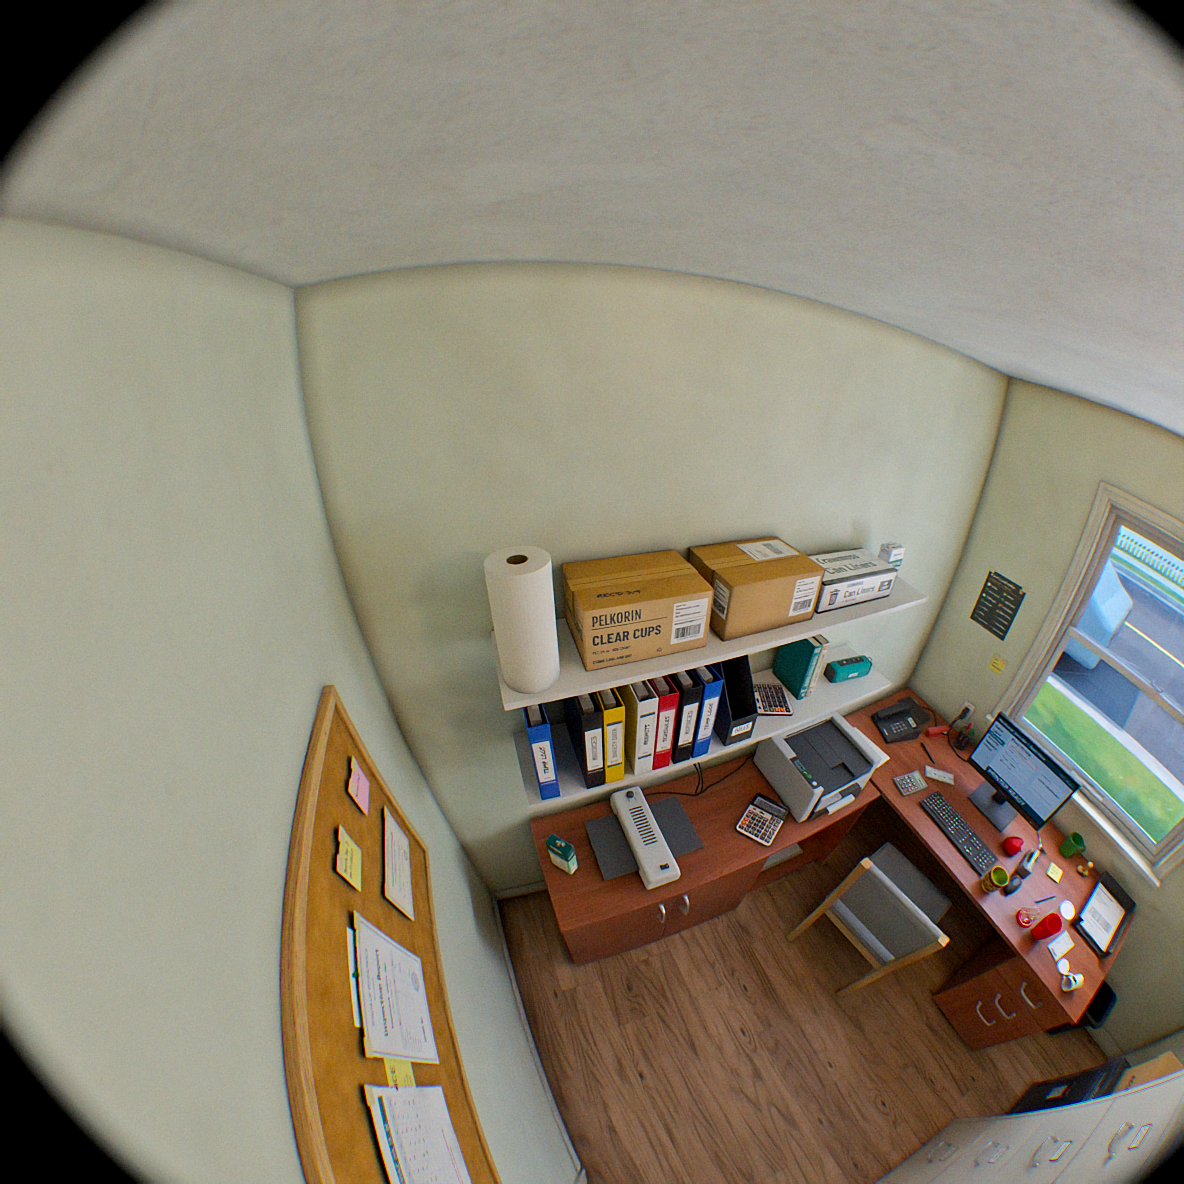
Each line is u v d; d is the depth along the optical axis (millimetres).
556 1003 1370
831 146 198
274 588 506
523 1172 392
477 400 779
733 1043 1214
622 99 170
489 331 717
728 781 1689
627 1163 732
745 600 1006
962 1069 850
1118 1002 616
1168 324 191
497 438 833
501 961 1373
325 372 629
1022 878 1114
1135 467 895
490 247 541
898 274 501
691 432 985
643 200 371
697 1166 713
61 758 102
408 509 831
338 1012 287
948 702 1934
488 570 739
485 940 1263
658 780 1677
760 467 1106
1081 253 189
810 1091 966
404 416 737
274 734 431
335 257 425
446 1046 499
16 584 82
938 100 103
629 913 1253
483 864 1584
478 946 1130
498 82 137
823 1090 959
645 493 1024
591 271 721
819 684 1487
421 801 1101
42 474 101
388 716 1002
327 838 468
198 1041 96
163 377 234
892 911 1061
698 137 220
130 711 188
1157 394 457
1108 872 958
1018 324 529
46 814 74
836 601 1175
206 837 238
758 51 107
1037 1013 695
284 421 554
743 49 108
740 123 191
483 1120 439
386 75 102
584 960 1458
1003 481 1487
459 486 852
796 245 481
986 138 117
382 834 689
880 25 62
